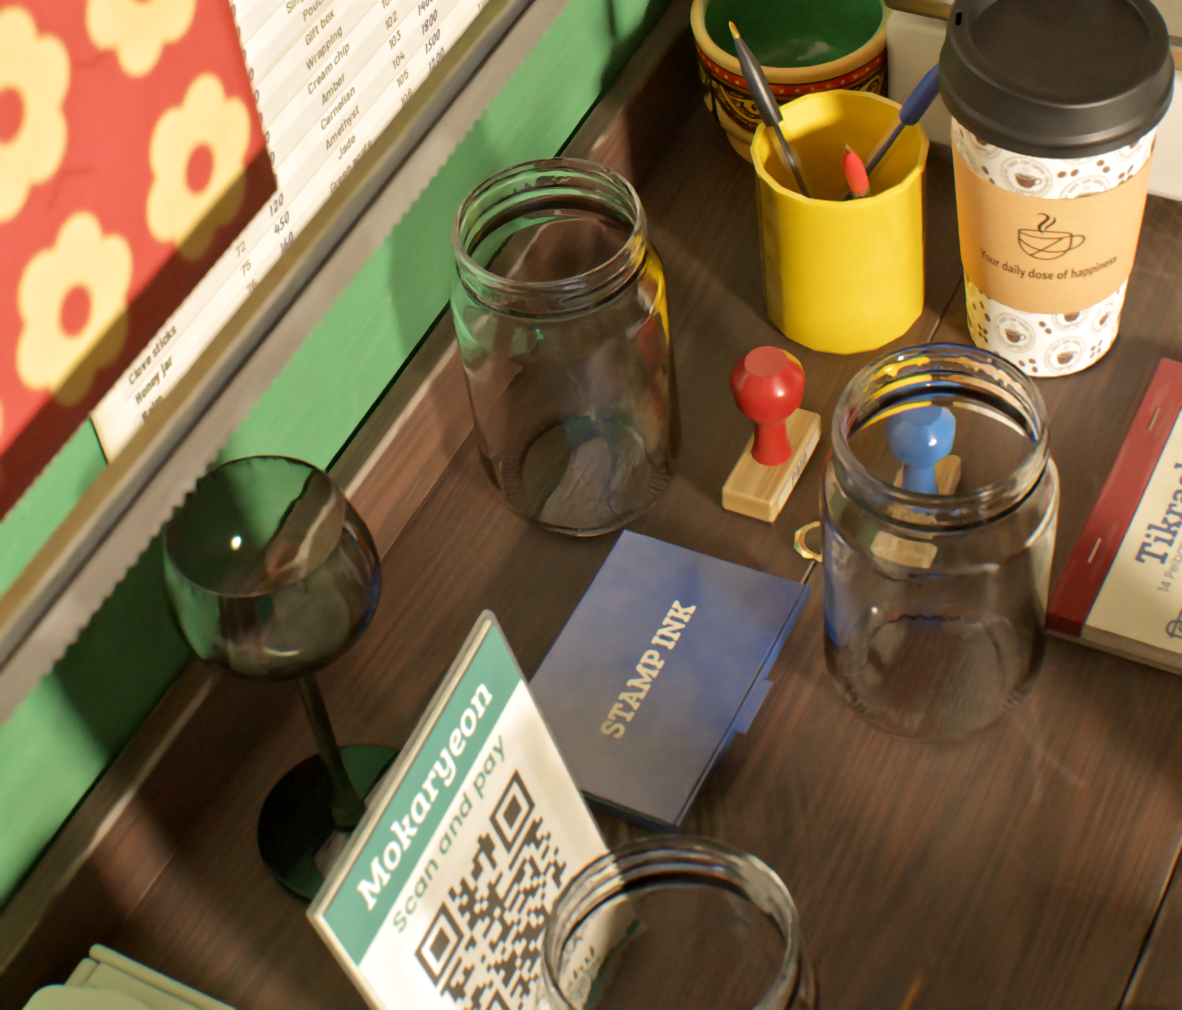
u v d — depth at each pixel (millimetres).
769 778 740
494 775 624
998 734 738
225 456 753
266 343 431
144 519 405
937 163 973
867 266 859
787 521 828
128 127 430
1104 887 683
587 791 731
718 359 900
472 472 871
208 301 713
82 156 419
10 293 407
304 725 784
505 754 629
